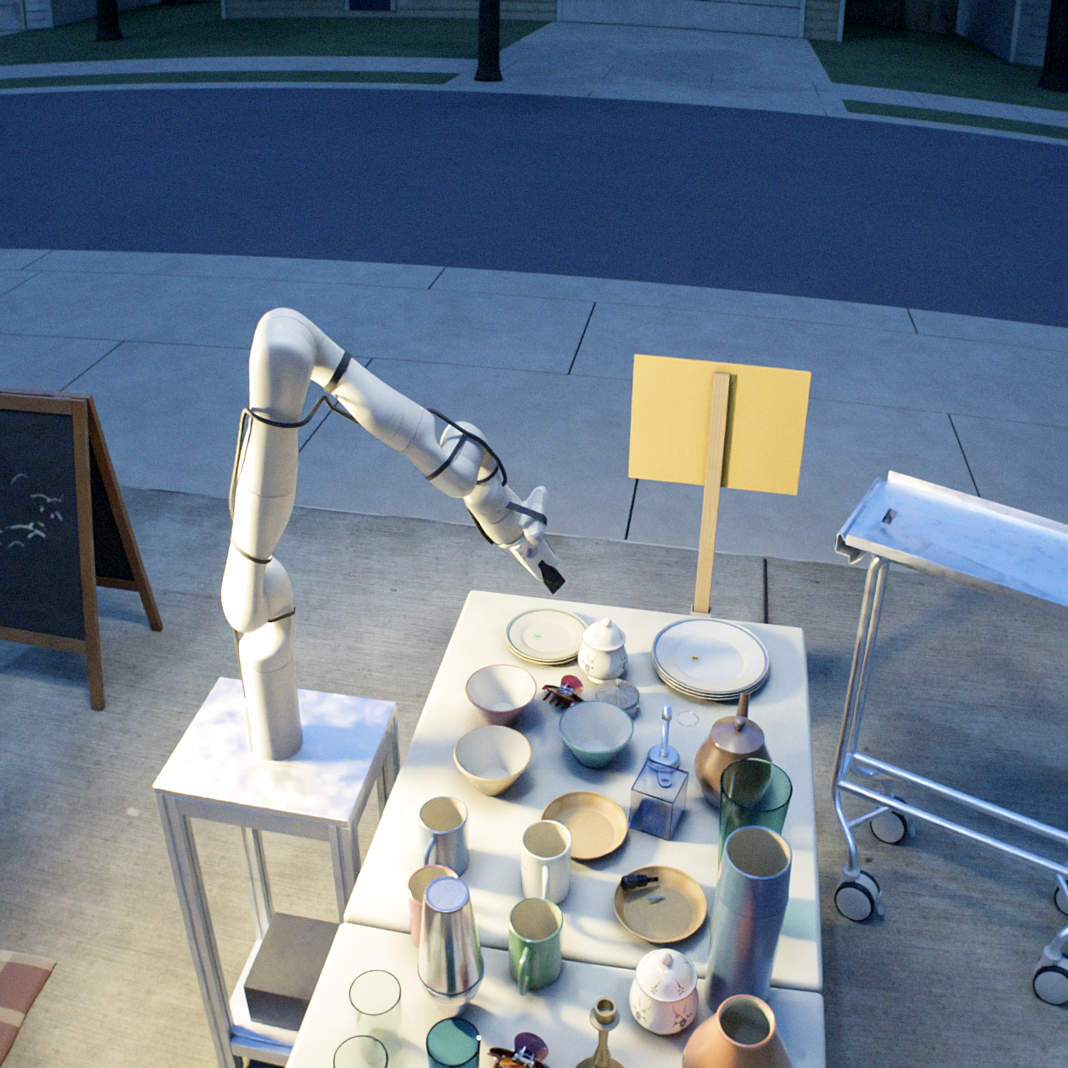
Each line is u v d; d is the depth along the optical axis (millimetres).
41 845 2703
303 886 2654
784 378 2615
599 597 3794
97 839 2739
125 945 2456
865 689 2612
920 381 5574
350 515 4225
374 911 1632
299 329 1504
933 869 2745
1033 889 2677
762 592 3847
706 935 1612
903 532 2302
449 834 1648
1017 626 3697
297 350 1476
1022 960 2484
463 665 2165
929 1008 2376
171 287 6566
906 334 6176
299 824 1786
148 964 2416
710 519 2786
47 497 3036
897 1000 2398
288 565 3908
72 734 3082
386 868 1708
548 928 1559
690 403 2682
